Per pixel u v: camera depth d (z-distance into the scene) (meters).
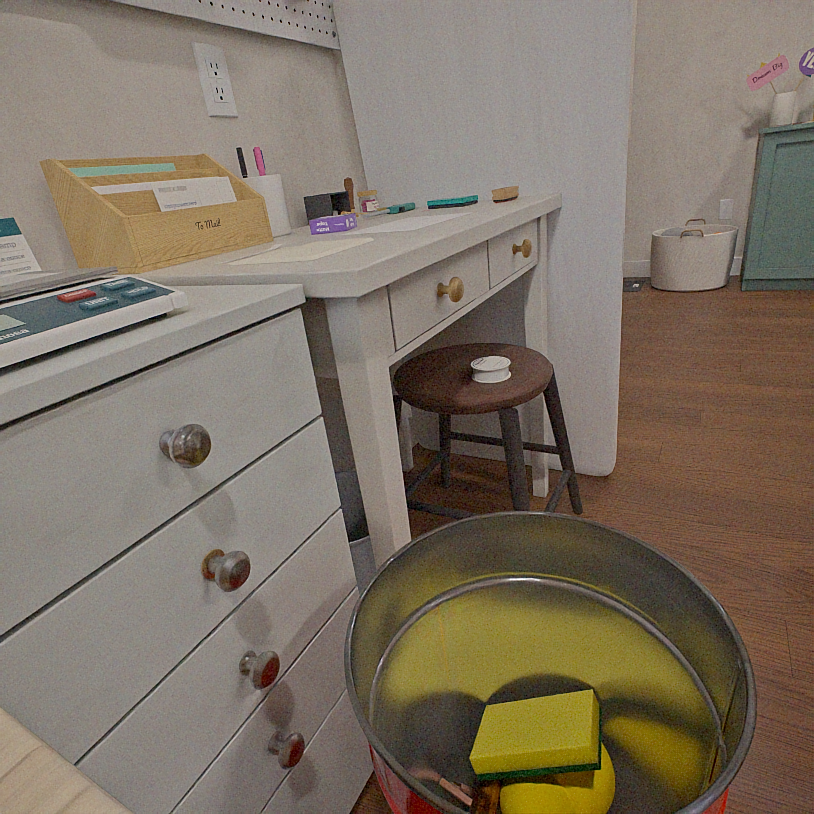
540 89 1.023
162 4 0.805
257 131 1.024
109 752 0.383
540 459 1.325
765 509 1.226
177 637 0.425
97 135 0.764
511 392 0.928
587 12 0.928
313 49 1.136
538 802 0.561
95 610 0.362
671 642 0.495
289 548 0.537
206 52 0.901
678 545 1.152
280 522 0.521
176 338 0.391
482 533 0.569
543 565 0.578
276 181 0.932
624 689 0.574
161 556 0.404
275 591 0.525
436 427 1.622
